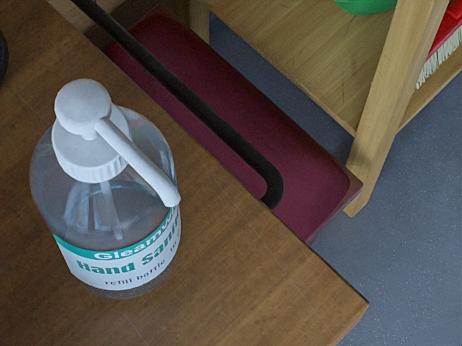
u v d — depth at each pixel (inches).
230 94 51.12
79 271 20.70
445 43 52.74
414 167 62.30
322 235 60.51
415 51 41.32
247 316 22.35
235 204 23.36
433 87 53.04
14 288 22.49
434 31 41.26
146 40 52.42
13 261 22.73
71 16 52.27
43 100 24.30
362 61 53.55
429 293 59.23
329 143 62.82
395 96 45.42
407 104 48.25
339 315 22.39
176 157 23.78
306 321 22.33
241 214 23.27
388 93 45.74
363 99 52.68
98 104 15.95
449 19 51.84
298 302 22.49
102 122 15.88
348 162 55.09
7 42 24.90
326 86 52.93
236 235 23.07
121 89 24.44
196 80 51.32
